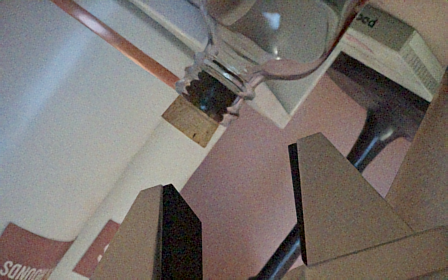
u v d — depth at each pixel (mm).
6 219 279
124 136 294
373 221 115
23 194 279
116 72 278
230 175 704
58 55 270
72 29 270
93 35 271
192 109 202
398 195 186
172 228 138
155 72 286
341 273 106
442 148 178
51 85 272
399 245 105
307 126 695
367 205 118
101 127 284
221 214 702
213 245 700
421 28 359
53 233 295
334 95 694
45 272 309
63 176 284
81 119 278
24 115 272
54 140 277
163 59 286
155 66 285
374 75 489
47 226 291
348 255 108
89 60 273
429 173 178
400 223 112
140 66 282
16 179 276
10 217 279
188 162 413
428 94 404
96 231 397
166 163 402
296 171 133
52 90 272
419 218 176
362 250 108
